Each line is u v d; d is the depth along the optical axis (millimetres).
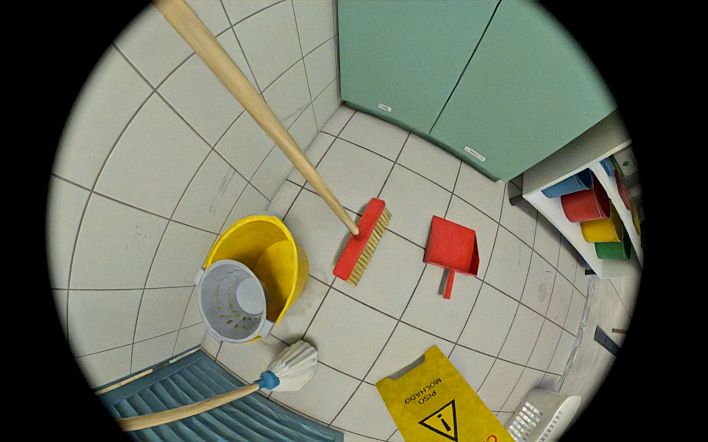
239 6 164
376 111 797
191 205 367
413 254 697
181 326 454
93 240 142
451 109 536
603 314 547
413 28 326
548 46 145
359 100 722
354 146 795
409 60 440
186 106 231
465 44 296
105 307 173
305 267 603
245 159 480
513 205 730
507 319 625
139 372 266
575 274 645
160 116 193
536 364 552
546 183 476
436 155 787
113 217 177
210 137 328
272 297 663
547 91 247
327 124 824
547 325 597
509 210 732
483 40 254
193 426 258
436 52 368
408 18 301
